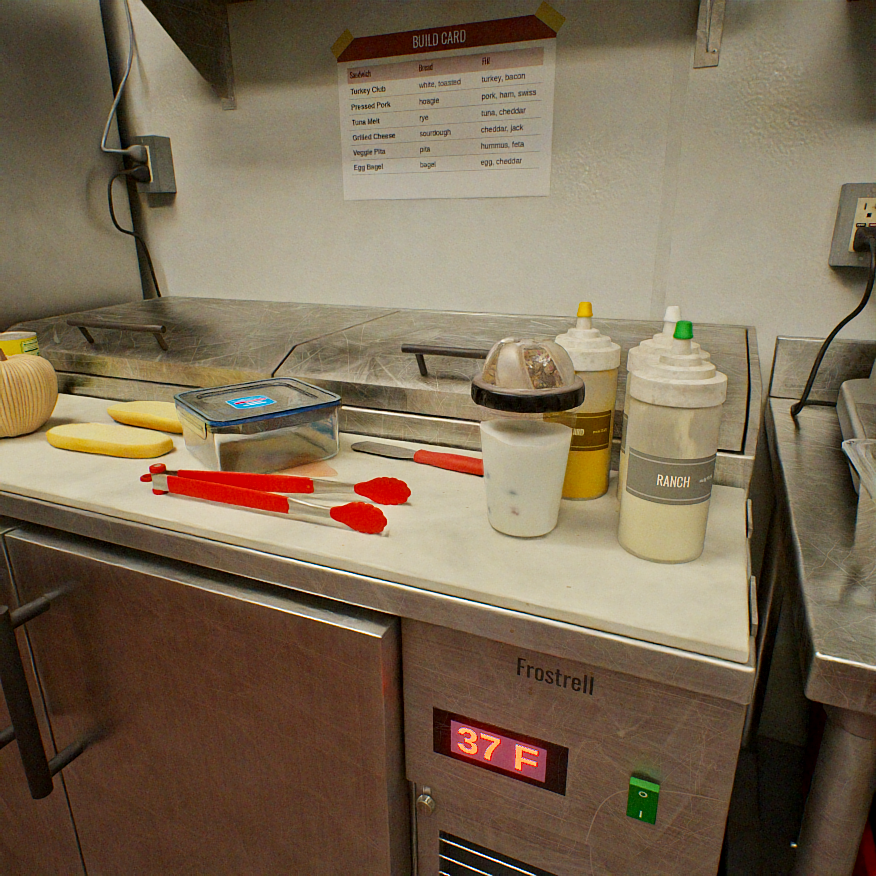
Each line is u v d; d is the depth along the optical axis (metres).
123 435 0.780
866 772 0.484
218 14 1.270
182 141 1.401
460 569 0.513
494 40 1.090
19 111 1.178
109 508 0.635
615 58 1.027
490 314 1.149
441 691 0.552
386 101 1.194
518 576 0.503
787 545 0.616
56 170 1.255
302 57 1.236
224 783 0.673
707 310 1.081
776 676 1.220
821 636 0.449
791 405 1.012
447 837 0.688
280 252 1.384
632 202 1.079
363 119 1.222
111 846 0.812
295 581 0.559
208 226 1.439
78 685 0.731
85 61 1.282
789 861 0.988
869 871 0.648
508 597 0.478
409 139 1.198
